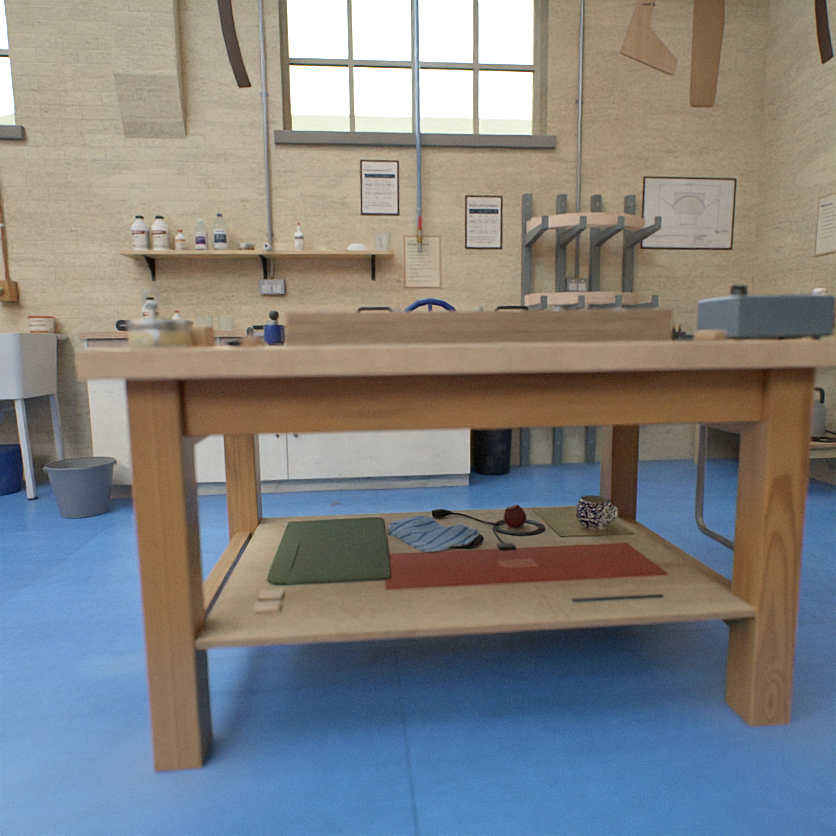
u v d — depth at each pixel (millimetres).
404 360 1036
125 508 2996
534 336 1133
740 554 1264
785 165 3605
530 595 1297
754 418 1186
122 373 995
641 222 3570
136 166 3491
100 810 1047
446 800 1060
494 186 3696
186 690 1122
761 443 1189
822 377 3358
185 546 1087
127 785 1106
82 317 3569
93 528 2673
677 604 1244
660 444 4013
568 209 3756
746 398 1179
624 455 1904
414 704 1342
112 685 1433
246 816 1030
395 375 1108
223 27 3431
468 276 3751
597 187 3755
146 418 1052
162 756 1134
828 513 2756
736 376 1171
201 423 1086
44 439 3638
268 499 3135
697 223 3837
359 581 1384
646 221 3805
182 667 1116
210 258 3584
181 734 1132
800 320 1142
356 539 1661
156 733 1127
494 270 3761
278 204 3591
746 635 1250
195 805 1056
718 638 1620
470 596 1296
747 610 1216
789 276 3594
